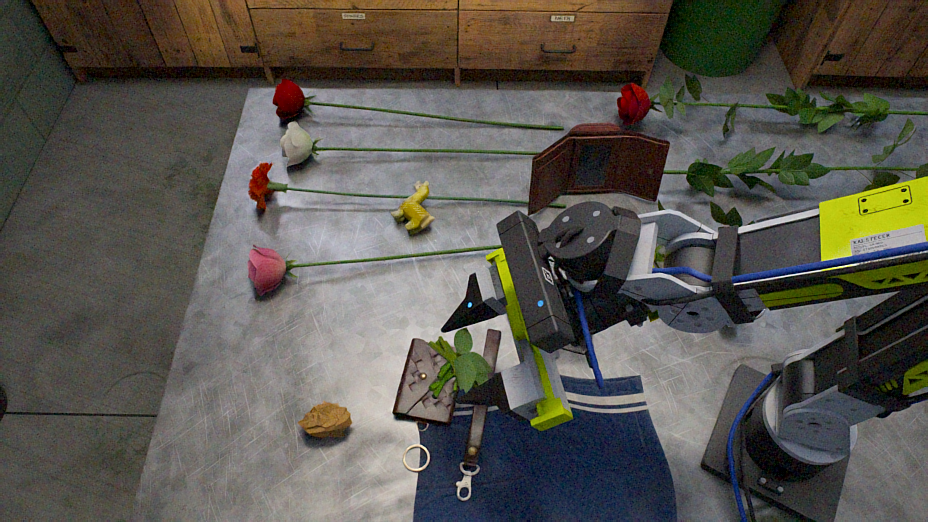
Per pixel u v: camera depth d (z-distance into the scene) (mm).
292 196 940
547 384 569
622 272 507
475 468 718
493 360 782
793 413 603
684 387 776
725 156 993
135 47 2252
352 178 961
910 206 429
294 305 836
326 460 723
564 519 688
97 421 1675
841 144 1011
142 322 1843
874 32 2175
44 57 2226
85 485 1581
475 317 653
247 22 2169
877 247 427
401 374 783
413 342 789
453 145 1001
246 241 894
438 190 949
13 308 1865
